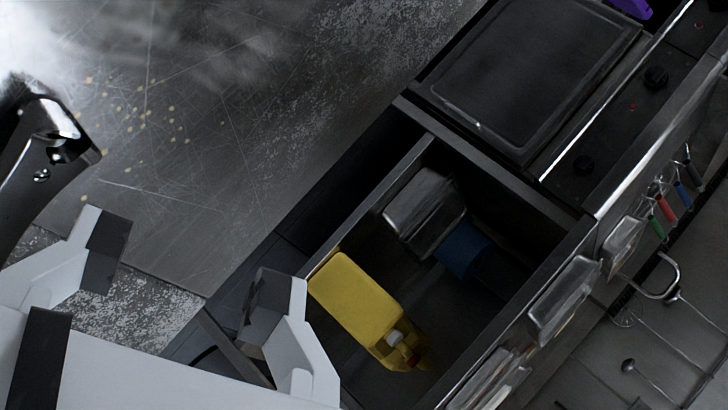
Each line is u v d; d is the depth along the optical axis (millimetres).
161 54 271
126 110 276
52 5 219
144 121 288
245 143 351
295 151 391
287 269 2353
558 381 2414
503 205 2218
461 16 433
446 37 436
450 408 1578
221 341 1806
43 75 234
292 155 391
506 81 1822
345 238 1851
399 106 1923
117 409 119
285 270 2346
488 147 1794
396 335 1730
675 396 2258
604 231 1738
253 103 336
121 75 262
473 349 1548
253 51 312
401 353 1879
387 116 2196
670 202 2356
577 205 1650
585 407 2346
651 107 1686
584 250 1674
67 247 150
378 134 2227
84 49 241
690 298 2374
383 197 1866
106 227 161
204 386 133
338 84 380
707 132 1951
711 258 2403
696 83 1615
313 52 345
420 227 2151
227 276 421
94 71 251
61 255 147
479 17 2230
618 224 1839
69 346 123
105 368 124
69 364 120
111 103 267
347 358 2533
